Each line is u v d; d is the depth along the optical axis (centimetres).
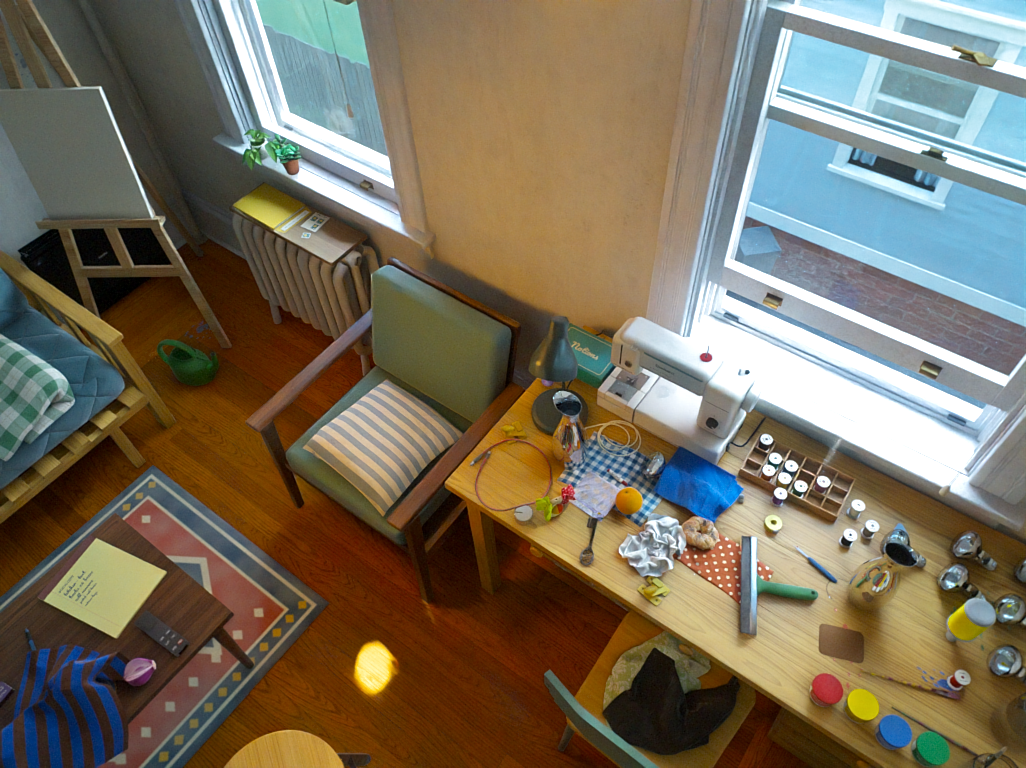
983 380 176.4
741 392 191.2
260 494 295.2
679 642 209.2
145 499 295.3
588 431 218.0
